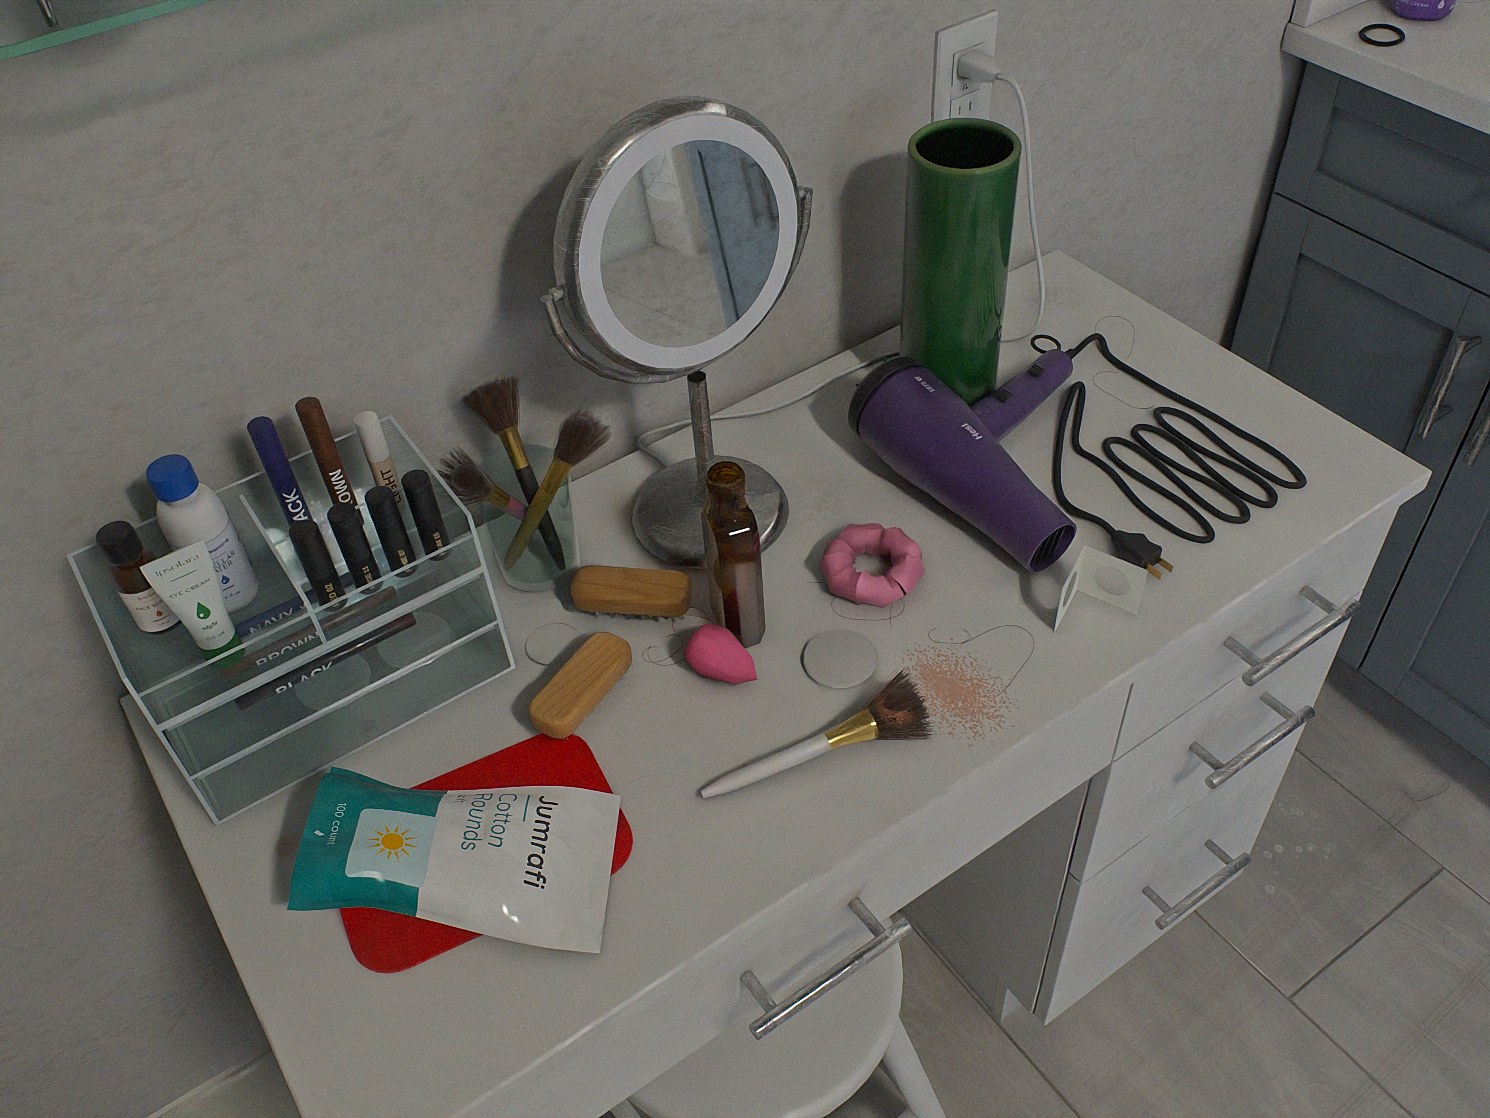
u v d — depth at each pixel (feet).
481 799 2.852
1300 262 5.072
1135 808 3.895
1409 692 5.570
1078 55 4.023
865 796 2.935
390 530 2.878
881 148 3.766
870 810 2.909
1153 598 3.305
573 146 3.162
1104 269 4.784
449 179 3.020
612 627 3.340
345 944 2.749
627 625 3.341
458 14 2.802
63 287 2.655
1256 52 4.548
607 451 3.839
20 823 3.385
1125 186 4.561
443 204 3.048
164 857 3.757
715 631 3.139
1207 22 4.295
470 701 3.194
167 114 2.577
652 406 3.838
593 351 3.581
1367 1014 5.040
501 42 2.897
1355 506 3.495
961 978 5.238
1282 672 3.952
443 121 2.926
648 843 2.881
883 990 3.676
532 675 3.242
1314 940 5.266
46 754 3.306
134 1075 4.252
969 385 3.749
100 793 3.482
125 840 3.631
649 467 3.770
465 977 2.680
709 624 3.168
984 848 3.364
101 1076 4.159
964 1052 5.025
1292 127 4.799
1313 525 3.454
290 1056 2.582
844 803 2.925
